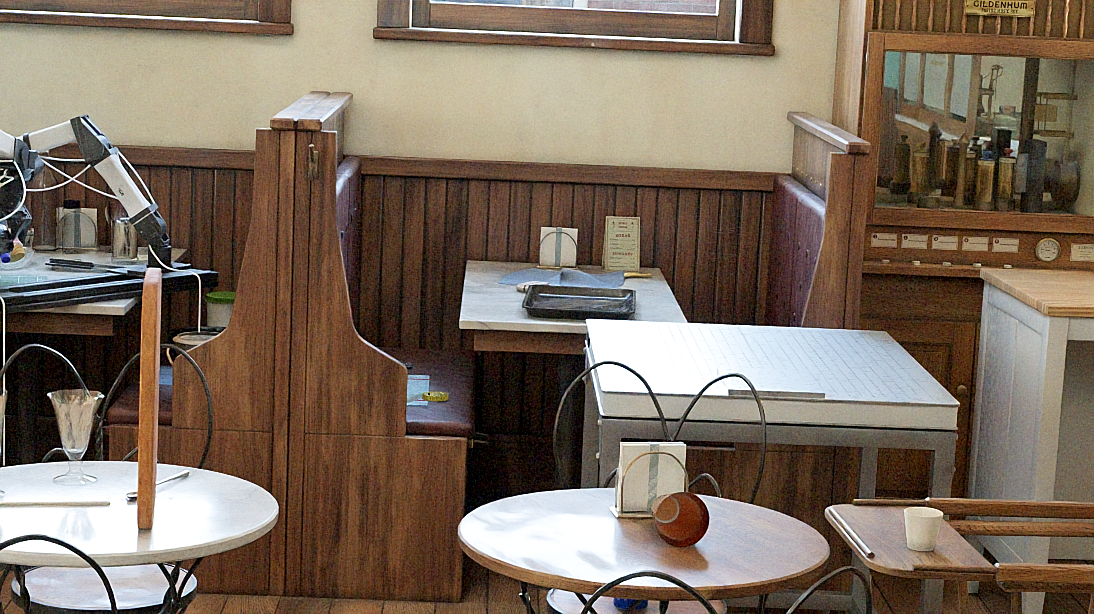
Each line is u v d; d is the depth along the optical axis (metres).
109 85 6.459
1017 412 5.409
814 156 6.067
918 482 6.195
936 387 4.608
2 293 5.258
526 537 3.429
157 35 6.437
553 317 5.526
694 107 6.509
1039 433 5.195
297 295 5.417
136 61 6.449
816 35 6.480
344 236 5.809
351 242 6.112
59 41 6.434
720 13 6.562
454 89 6.484
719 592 3.205
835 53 6.491
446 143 6.510
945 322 6.116
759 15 6.447
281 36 6.446
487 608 5.527
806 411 4.435
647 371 4.644
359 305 6.585
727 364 4.769
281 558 5.531
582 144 6.520
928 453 6.181
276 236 5.391
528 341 5.531
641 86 6.494
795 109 6.516
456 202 6.537
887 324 6.114
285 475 5.494
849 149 5.374
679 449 3.596
